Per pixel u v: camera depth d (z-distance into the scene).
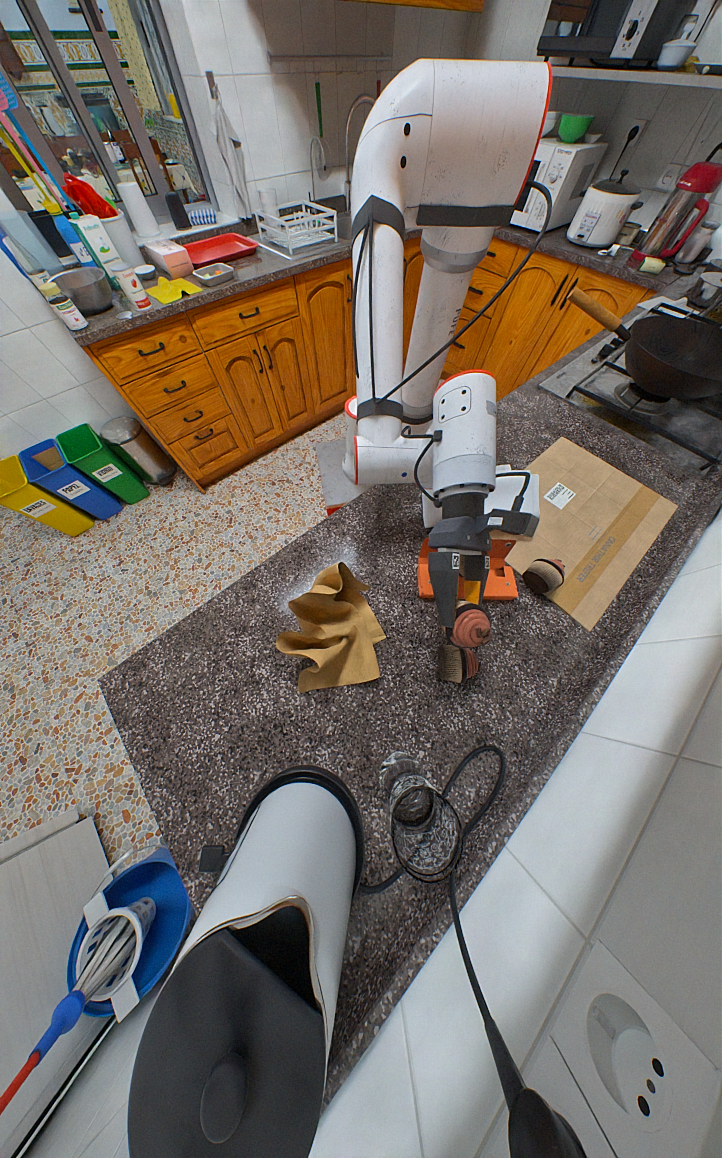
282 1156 0.121
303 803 0.289
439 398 0.304
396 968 0.265
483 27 1.278
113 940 0.686
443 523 0.300
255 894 0.180
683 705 0.281
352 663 0.417
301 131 1.204
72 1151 0.431
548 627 0.454
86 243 0.914
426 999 0.241
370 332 0.323
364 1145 0.194
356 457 0.379
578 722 0.358
